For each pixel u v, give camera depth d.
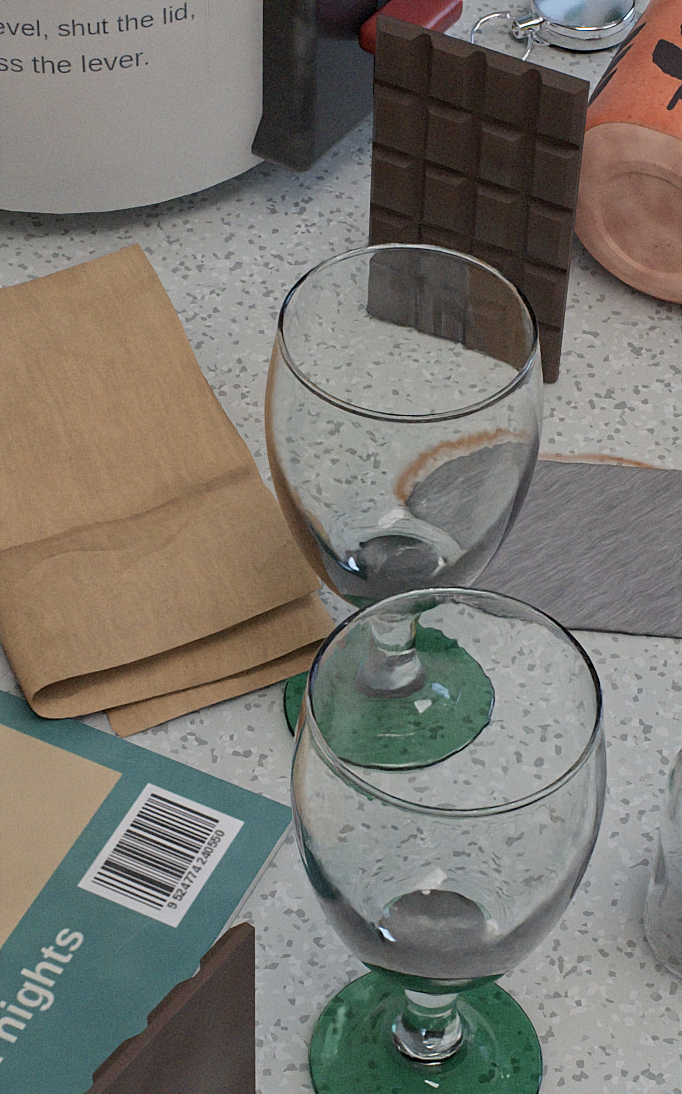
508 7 1.042
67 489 0.848
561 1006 0.731
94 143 0.897
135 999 0.723
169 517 0.824
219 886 0.749
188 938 0.737
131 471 0.853
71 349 0.865
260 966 0.737
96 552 0.814
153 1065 0.586
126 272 0.884
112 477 0.851
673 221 0.890
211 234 0.946
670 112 0.871
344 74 0.921
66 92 0.881
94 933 0.737
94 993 0.724
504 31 1.032
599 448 0.878
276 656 0.799
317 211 0.956
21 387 0.857
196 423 0.859
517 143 0.836
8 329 0.870
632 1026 0.727
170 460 0.855
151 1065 0.586
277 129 0.921
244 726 0.795
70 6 0.857
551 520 0.851
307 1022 0.725
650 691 0.808
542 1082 0.714
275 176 0.969
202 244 0.942
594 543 0.844
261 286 0.928
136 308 0.872
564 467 0.867
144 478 0.852
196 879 0.750
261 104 0.917
